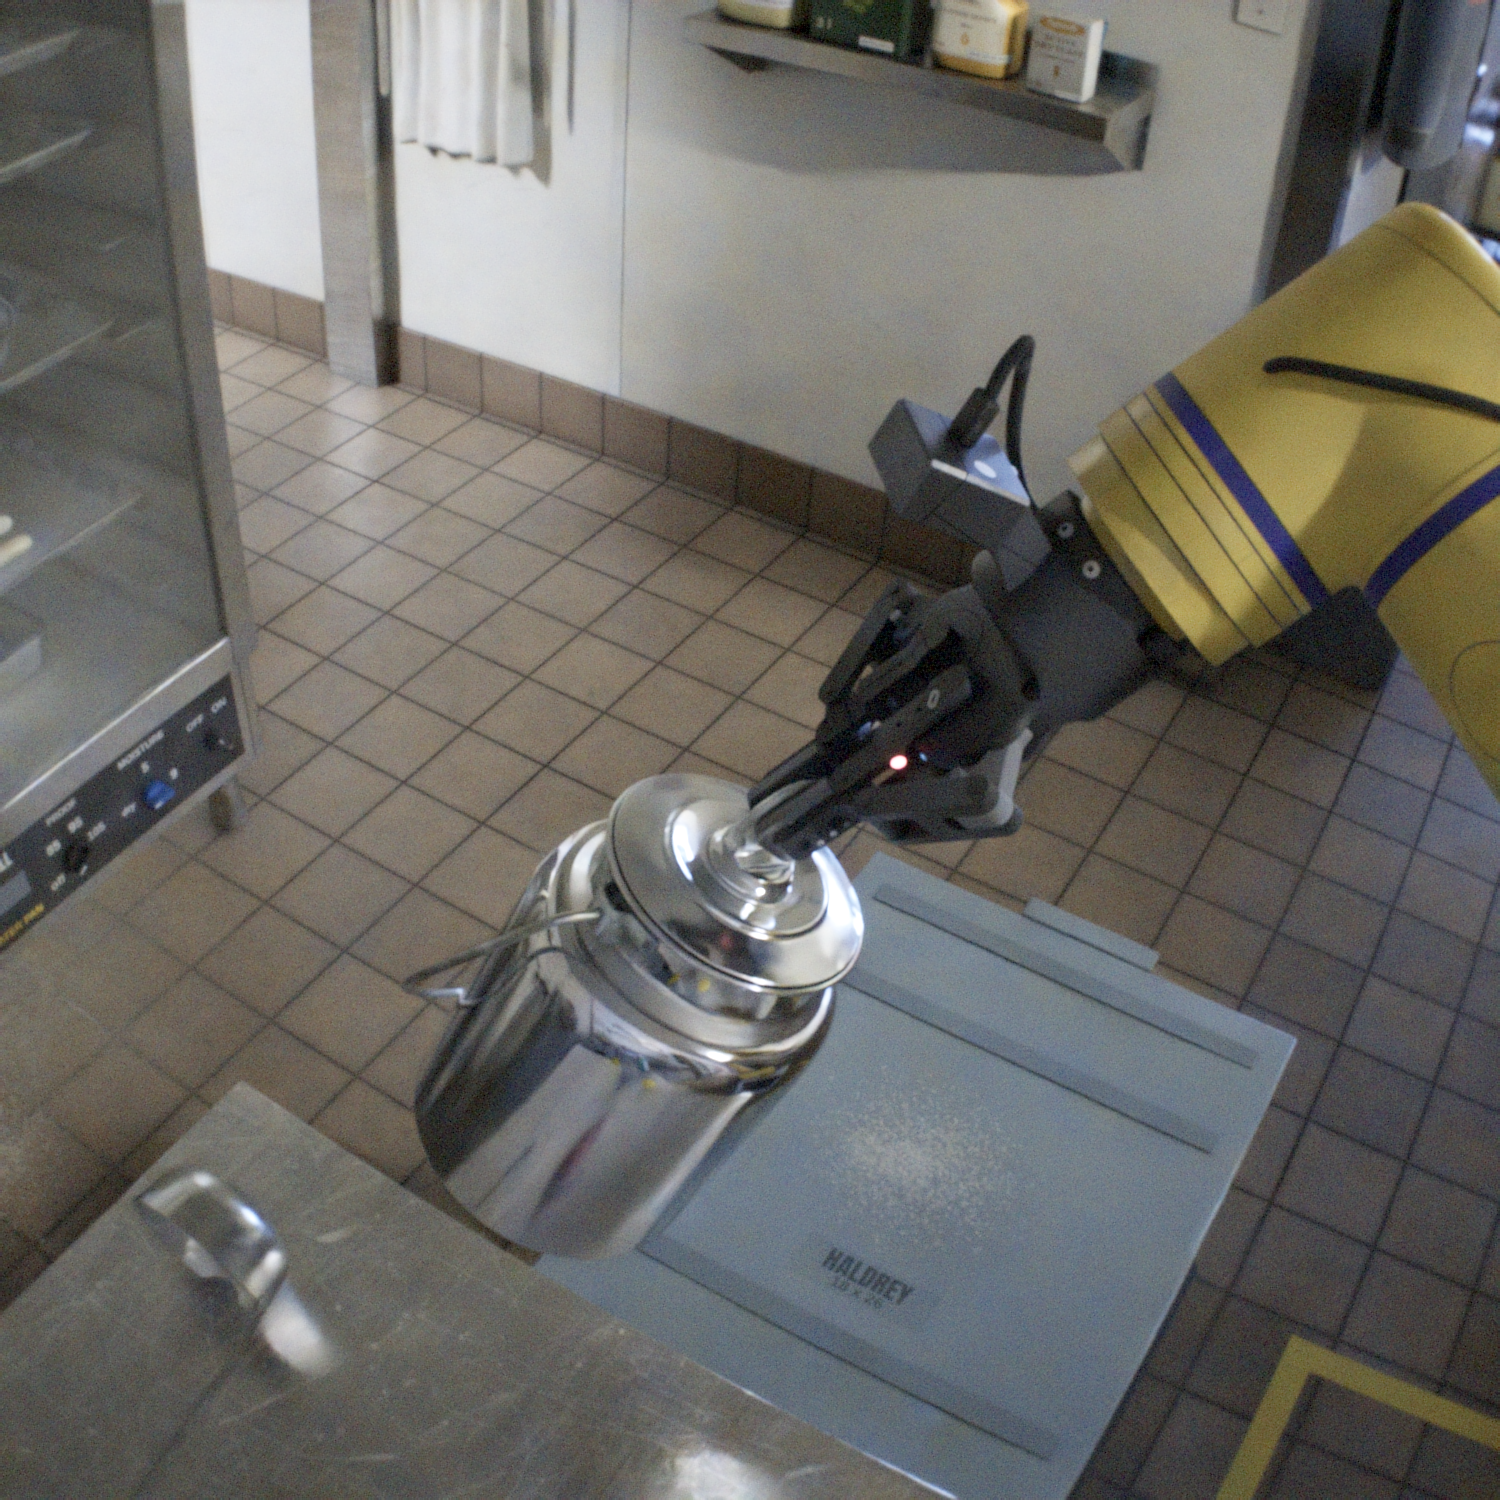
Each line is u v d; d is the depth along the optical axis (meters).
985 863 2.396
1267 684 2.779
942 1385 1.149
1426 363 0.485
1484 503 0.473
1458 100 2.210
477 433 3.245
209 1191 0.807
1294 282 0.528
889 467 0.523
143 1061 1.997
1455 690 0.497
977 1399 1.140
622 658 2.710
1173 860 2.425
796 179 2.620
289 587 2.808
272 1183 0.919
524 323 3.128
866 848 2.405
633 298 2.951
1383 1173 1.986
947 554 2.894
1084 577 0.544
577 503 3.063
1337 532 0.513
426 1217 0.913
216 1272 0.866
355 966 2.159
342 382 3.390
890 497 0.517
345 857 2.315
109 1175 1.854
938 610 0.614
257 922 2.204
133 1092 1.957
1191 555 0.520
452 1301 0.871
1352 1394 1.727
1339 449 0.500
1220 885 2.389
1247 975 2.251
